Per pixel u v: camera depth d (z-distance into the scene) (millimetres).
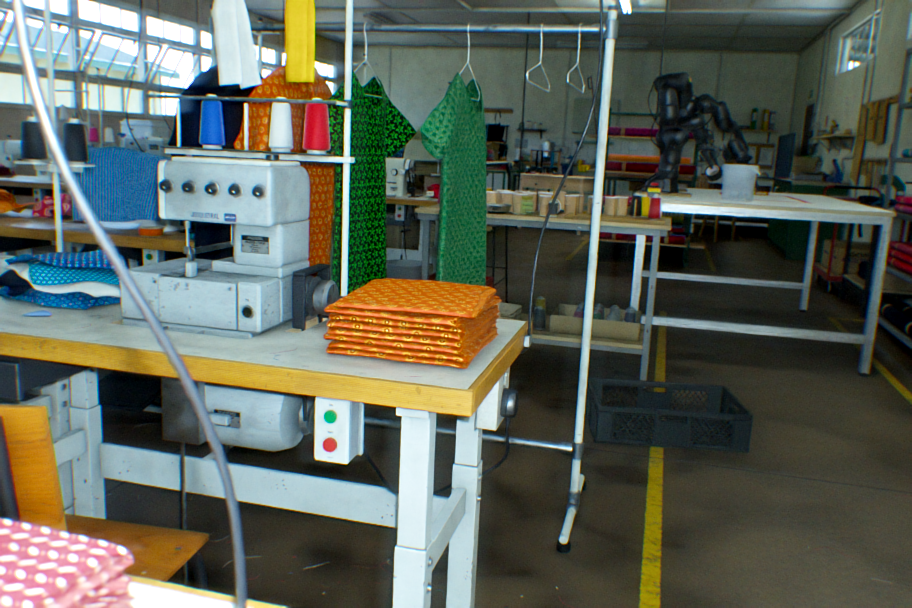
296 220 1571
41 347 1391
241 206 1480
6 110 7871
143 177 2978
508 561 2177
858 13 9351
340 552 2183
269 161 1492
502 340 1529
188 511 2380
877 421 3519
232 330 1488
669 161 4757
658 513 2512
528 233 10782
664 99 4693
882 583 2153
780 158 12601
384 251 2511
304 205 1595
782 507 2598
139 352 1339
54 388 2175
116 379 3244
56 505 940
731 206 4252
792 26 11126
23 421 904
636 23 11540
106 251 428
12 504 915
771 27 11344
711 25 11364
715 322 4390
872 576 2187
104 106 9227
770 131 13648
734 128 5363
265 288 1473
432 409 1218
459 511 1662
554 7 10564
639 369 4192
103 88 9183
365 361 1338
